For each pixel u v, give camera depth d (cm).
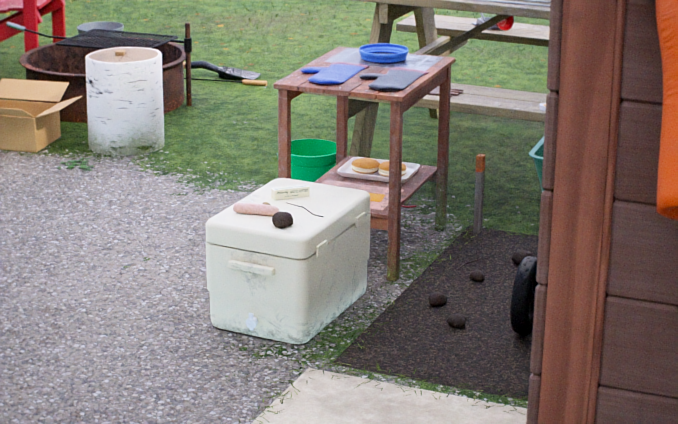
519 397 411.4
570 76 202.5
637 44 197.0
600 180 205.5
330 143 570.0
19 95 661.4
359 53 530.6
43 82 665.3
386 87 476.7
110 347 442.1
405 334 453.3
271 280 439.9
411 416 400.4
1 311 467.3
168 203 571.4
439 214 542.9
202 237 535.0
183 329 455.8
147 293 483.5
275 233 435.6
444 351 441.3
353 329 456.0
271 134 664.1
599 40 199.1
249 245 439.6
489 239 534.8
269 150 640.2
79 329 454.7
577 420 218.9
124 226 545.8
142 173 608.0
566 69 202.4
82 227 544.4
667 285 206.2
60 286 488.5
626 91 199.8
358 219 464.2
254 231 437.8
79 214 558.4
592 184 206.2
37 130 635.4
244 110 703.5
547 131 206.5
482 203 539.6
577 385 217.1
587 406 217.6
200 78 764.4
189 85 707.6
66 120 684.0
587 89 202.1
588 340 214.0
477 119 691.1
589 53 200.3
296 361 434.1
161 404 406.1
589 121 203.4
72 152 636.7
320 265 443.6
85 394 411.2
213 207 566.7
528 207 569.4
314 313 446.5
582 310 212.9
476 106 548.0
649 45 196.4
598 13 197.9
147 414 400.1
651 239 205.1
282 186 467.3
